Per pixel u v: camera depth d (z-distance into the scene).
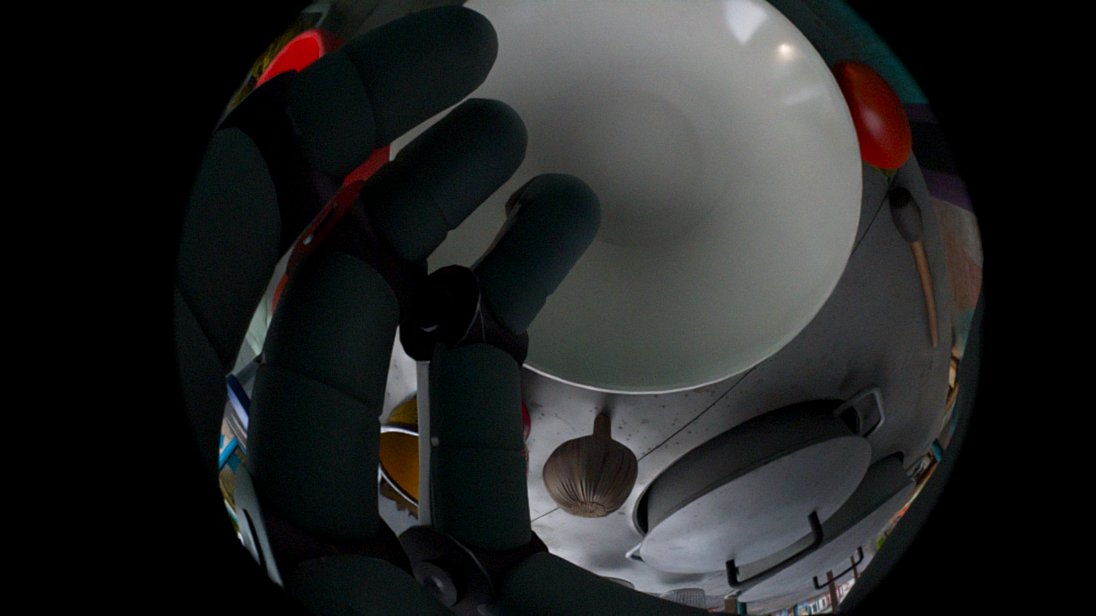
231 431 2.865
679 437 0.203
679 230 0.138
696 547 0.182
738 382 0.182
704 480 0.186
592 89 0.116
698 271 0.124
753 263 0.109
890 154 0.068
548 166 0.133
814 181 0.084
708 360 0.103
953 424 0.810
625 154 0.130
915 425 0.193
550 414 0.203
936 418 0.188
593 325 0.117
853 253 0.138
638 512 0.270
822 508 0.158
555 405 0.200
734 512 0.163
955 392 0.626
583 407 0.198
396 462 0.165
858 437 0.143
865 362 0.166
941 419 0.190
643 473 0.221
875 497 0.176
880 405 0.157
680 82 0.107
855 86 0.058
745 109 0.096
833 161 0.073
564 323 0.115
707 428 0.197
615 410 0.197
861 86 0.055
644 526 0.270
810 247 0.090
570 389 0.193
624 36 0.088
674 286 0.125
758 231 0.110
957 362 0.743
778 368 0.175
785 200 0.098
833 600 1.056
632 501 0.235
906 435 0.200
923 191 0.100
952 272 0.617
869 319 0.153
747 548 0.177
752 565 0.270
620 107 0.121
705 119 0.115
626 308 0.123
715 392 0.185
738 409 0.190
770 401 0.184
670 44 0.088
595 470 0.131
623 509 0.246
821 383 0.177
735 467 0.174
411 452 0.180
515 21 0.071
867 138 0.073
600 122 0.125
